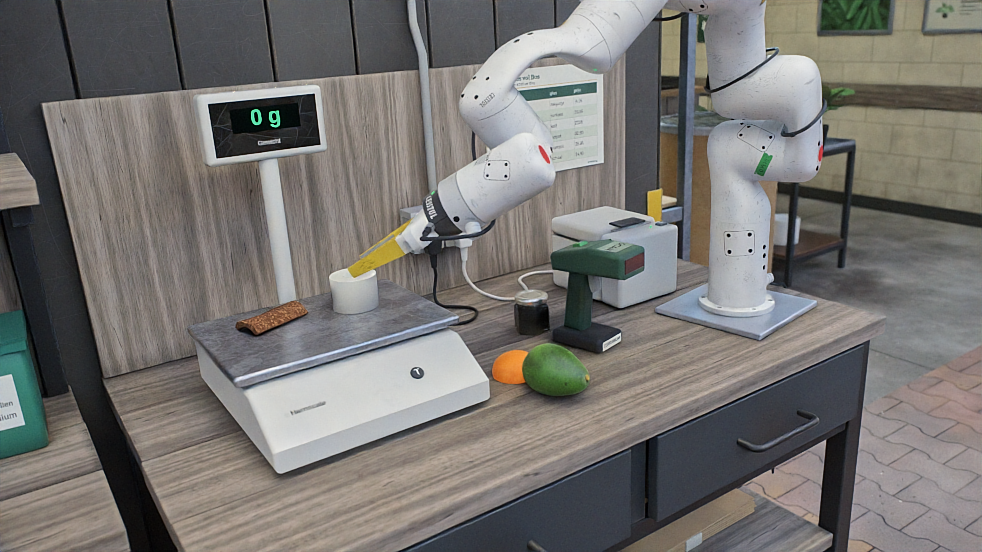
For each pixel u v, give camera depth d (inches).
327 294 47.77
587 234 54.80
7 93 42.12
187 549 31.33
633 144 68.88
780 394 45.76
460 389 40.21
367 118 53.12
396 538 32.13
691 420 41.79
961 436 102.40
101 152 44.45
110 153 44.73
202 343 41.34
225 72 48.16
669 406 40.62
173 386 46.04
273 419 36.26
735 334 49.12
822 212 215.41
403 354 40.89
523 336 50.57
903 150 205.11
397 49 54.25
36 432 39.37
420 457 37.09
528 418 40.16
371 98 52.95
